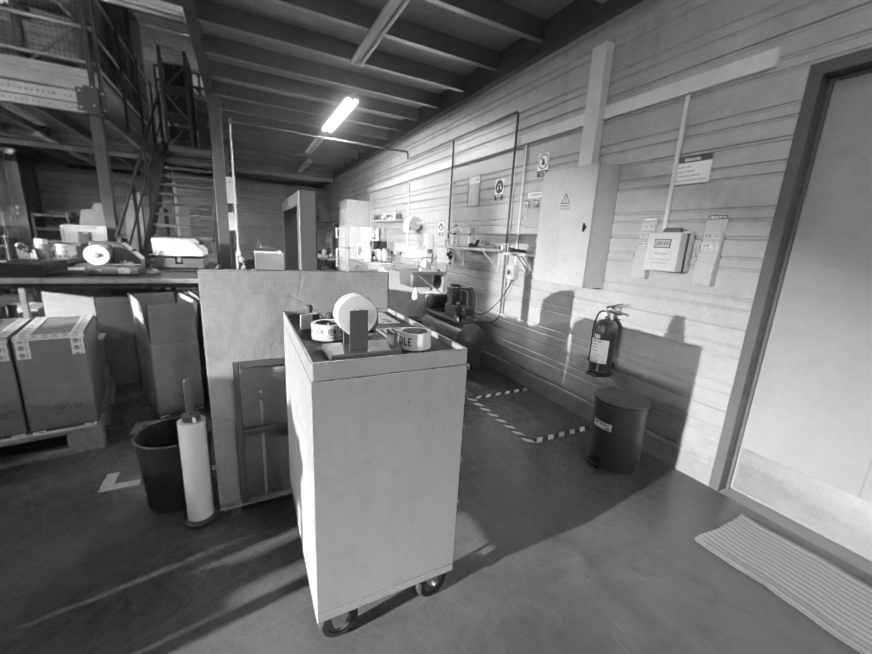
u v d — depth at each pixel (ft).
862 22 4.891
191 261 12.077
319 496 3.271
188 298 8.832
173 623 3.996
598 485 6.741
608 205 8.160
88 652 3.683
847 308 5.382
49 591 4.269
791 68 5.554
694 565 5.110
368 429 3.343
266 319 5.246
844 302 5.406
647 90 7.477
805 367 5.826
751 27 5.950
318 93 14.386
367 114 17.176
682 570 5.019
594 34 8.518
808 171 5.627
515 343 11.678
